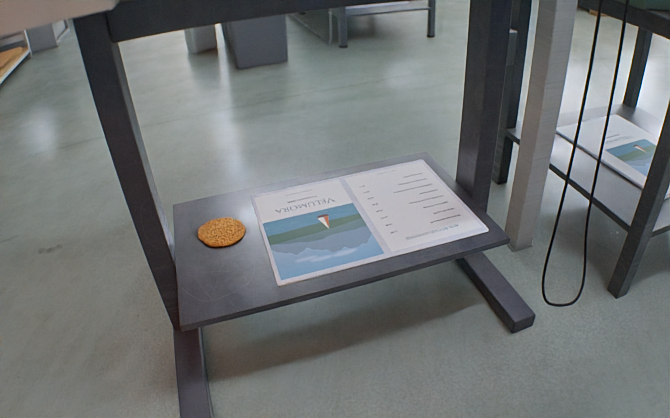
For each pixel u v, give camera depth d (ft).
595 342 3.232
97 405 2.932
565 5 2.918
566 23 2.999
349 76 7.861
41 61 10.412
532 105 3.425
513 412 2.835
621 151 4.159
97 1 1.625
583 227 4.342
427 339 3.371
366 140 5.925
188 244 3.230
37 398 2.940
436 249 3.099
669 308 3.422
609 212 3.470
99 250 4.319
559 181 5.017
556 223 3.154
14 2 1.500
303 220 3.402
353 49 9.141
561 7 2.917
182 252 3.161
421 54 8.761
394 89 7.310
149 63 9.213
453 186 3.706
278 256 3.090
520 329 3.364
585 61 8.457
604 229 4.301
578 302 3.568
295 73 8.100
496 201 4.749
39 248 4.363
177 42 10.422
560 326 3.385
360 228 3.302
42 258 4.233
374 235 3.234
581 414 2.768
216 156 5.746
